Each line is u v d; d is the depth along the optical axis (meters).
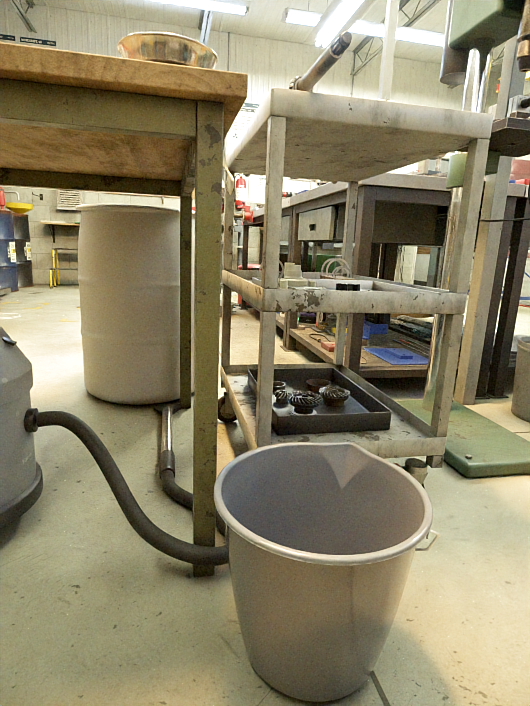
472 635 0.736
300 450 0.786
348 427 1.105
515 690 0.645
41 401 1.702
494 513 1.090
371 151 1.033
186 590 0.805
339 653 0.562
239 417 1.146
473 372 1.841
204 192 0.682
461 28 1.383
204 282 0.713
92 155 1.121
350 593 0.526
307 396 1.162
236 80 0.628
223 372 1.472
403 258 6.822
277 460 0.774
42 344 2.611
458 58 1.457
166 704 0.604
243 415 1.101
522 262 1.863
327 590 0.522
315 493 0.795
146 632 0.715
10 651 0.672
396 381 2.175
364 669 0.600
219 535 0.962
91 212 1.569
